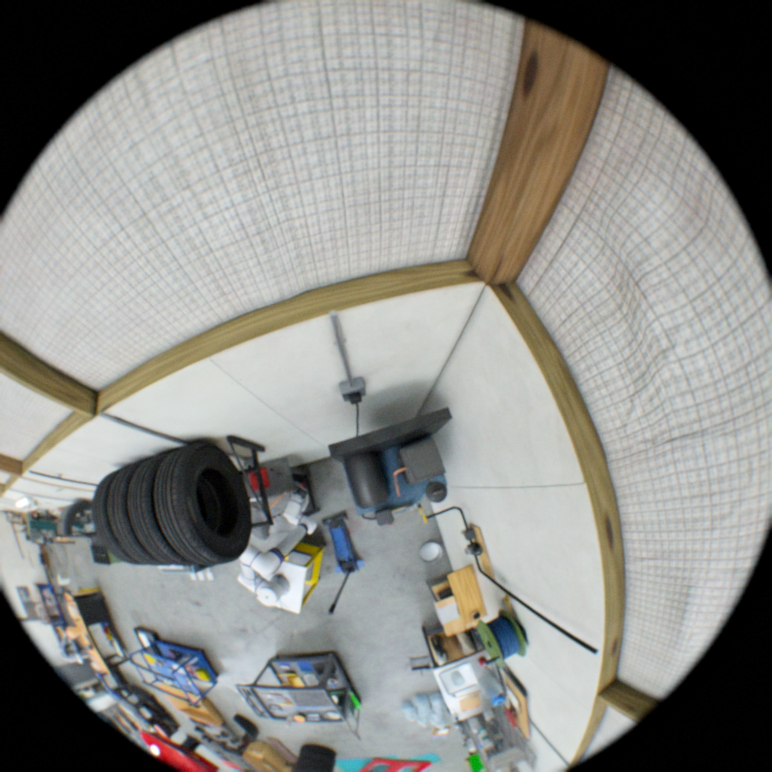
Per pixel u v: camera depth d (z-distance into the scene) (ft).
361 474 3.830
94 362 1.571
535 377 1.977
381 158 1.164
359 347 2.740
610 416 1.538
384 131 0.960
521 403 2.300
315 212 1.470
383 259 2.138
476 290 2.301
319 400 3.801
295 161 1.037
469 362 3.183
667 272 0.618
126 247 0.940
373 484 3.789
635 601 0.939
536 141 0.778
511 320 2.099
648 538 1.021
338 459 3.908
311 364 2.748
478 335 2.741
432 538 8.322
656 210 0.467
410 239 1.976
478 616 4.609
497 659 2.496
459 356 3.420
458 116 0.849
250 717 4.423
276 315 2.151
